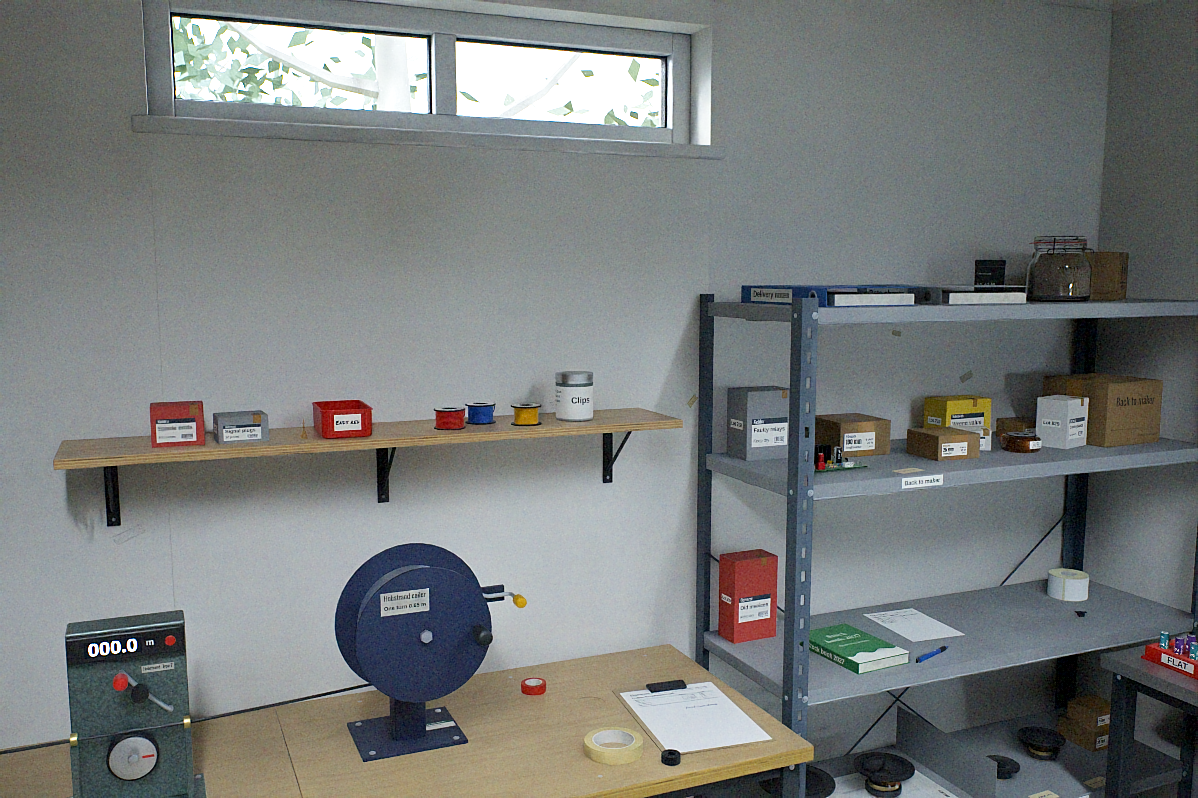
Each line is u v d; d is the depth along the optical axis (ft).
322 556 7.207
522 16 7.615
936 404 8.745
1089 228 9.655
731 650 8.004
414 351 7.292
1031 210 9.354
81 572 6.615
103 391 6.542
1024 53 9.113
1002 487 9.609
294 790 5.987
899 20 8.559
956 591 9.537
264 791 5.975
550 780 6.105
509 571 7.771
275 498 7.036
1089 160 9.557
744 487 8.500
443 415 6.885
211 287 6.720
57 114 6.264
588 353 7.815
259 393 6.914
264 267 6.833
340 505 7.215
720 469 7.941
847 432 8.051
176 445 6.257
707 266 8.126
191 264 6.656
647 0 7.669
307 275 6.947
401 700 6.068
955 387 9.249
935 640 8.221
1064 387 8.843
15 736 6.576
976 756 8.357
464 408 6.968
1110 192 9.566
